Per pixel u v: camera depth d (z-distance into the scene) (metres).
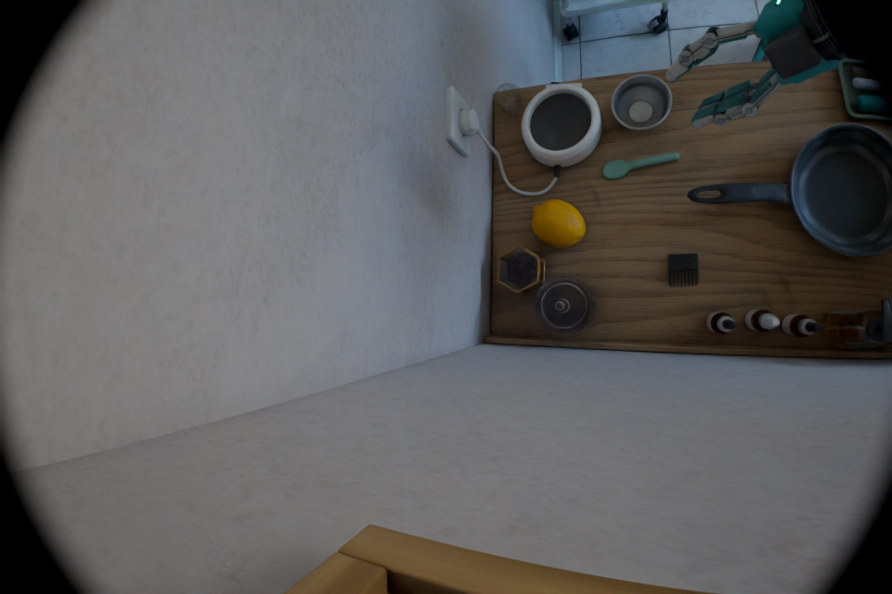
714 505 0.149
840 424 0.238
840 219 0.565
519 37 1.005
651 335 0.677
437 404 0.308
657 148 0.674
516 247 0.698
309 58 0.321
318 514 0.145
